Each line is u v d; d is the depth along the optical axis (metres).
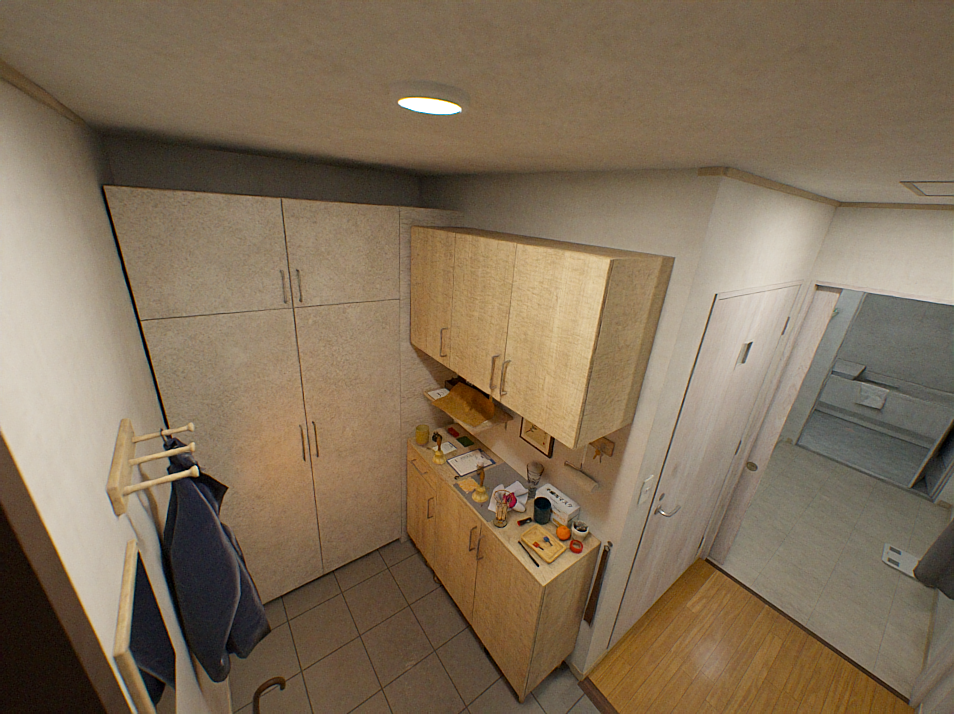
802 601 2.459
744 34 0.334
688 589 2.477
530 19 0.337
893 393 4.512
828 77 0.410
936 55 0.345
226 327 1.562
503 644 1.769
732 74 0.422
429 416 2.405
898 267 1.730
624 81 0.469
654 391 1.348
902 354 4.900
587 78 0.469
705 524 2.482
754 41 0.345
